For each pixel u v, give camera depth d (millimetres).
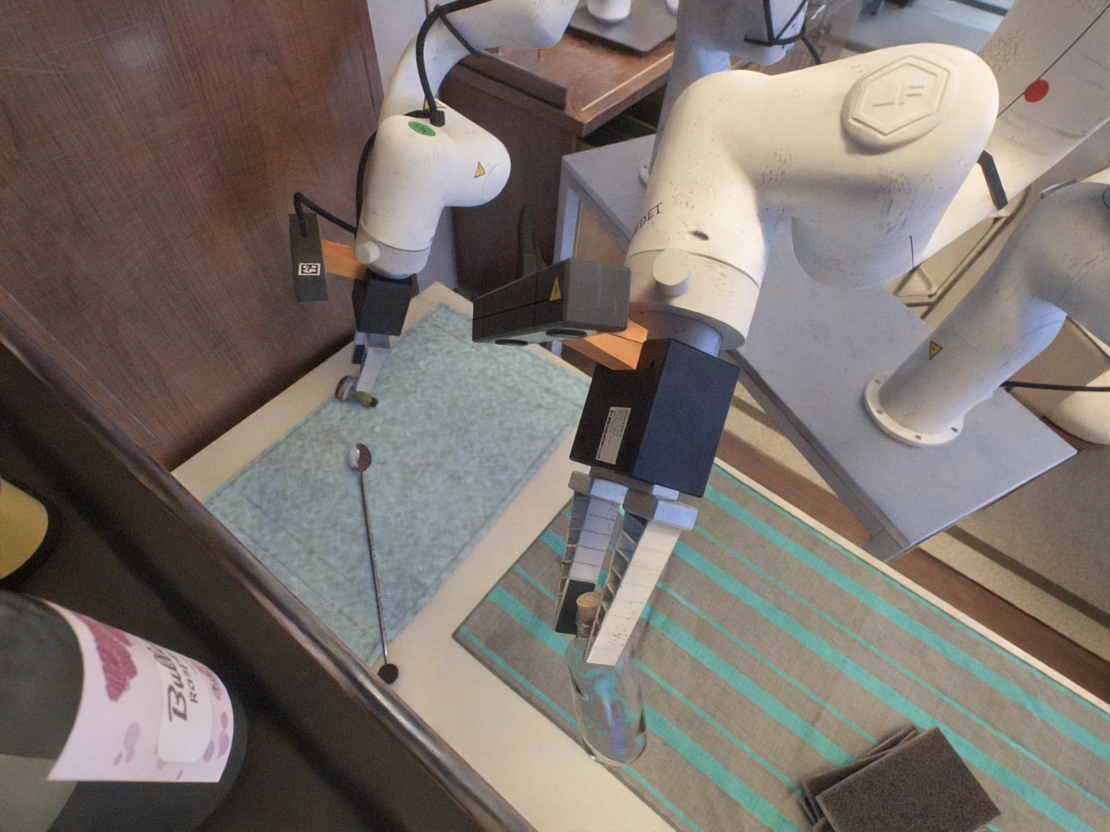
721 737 557
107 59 439
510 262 1763
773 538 676
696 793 530
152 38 453
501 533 665
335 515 663
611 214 963
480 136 554
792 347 805
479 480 697
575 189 1045
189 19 465
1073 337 1321
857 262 301
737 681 586
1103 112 279
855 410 748
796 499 1756
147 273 554
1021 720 579
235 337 678
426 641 595
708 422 285
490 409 756
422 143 492
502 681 576
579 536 323
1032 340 574
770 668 594
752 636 612
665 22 1533
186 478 685
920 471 700
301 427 727
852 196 248
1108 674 1511
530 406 761
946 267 2402
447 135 547
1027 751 563
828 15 2145
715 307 273
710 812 523
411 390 767
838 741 560
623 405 290
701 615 621
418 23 1306
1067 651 1539
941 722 574
